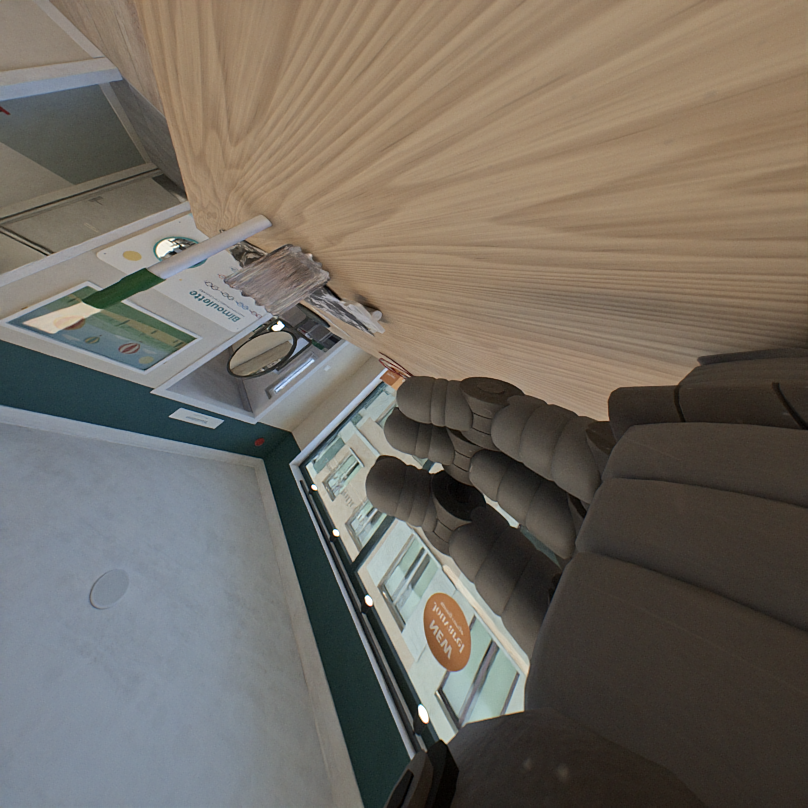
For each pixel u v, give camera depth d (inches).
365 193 3.58
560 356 4.21
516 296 3.53
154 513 63.41
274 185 5.19
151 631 44.76
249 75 2.97
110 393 73.46
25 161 85.59
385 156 2.79
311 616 61.67
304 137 3.33
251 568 66.34
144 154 118.08
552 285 2.94
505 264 3.11
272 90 2.95
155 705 38.11
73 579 44.49
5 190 95.02
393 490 2.26
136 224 68.40
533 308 3.53
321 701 49.87
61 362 65.84
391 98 2.19
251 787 36.96
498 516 2.09
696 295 2.08
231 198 7.96
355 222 4.48
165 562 55.46
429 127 2.21
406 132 2.39
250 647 51.46
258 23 2.34
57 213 115.16
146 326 74.99
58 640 37.89
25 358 61.85
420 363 13.48
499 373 6.91
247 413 103.79
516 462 1.98
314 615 61.59
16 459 55.27
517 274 3.14
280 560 73.16
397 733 44.31
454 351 7.69
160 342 78.03
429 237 3.56
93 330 68.11
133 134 99.48
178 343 81.07
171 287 75.66
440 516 2.10
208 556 62.27
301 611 62.68
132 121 89.59
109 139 95.93
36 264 59.33
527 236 2.57
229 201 8.42
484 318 4.67
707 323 2.23
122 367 73.80
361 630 57.09
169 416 84.24
